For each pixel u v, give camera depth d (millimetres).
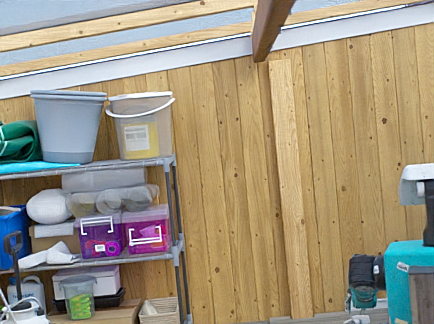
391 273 2174
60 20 2241
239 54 3169
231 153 3214
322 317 3190
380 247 3231
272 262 3246
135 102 3207
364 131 3195
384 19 3144
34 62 3143
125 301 3217
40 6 1953
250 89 3192
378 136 3195
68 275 3110
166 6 2313
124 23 2318
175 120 3209
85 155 2985
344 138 3198
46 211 3004
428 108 3181
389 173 3206
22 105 3219
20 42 2330
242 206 3230
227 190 3227
